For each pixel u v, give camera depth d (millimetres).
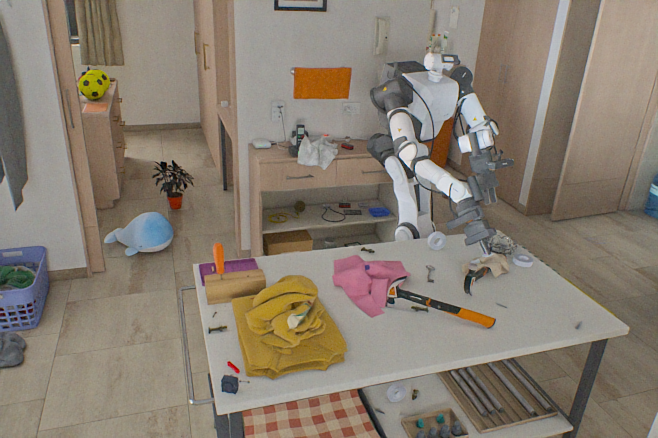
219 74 4254
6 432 2129
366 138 3362
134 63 5841
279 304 1445
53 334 2710
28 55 2640
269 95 3095
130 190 4503
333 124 3293
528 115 4209
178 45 5901
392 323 1642
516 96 4328
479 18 4712
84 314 2877
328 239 3355
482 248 1929
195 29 5743
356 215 3347
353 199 3548
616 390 2502
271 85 3075
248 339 1476
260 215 3033
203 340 2719
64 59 2733
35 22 2591
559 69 3866
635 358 2726
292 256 2005
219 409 1300
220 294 1687
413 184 2468
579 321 1692
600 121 4004
